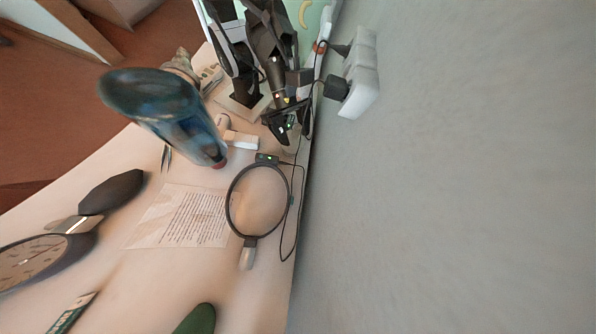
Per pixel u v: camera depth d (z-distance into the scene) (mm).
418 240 120
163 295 273
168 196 327
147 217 307
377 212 164
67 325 248
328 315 217
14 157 1029
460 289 99
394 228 140
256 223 343
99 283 269
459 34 141
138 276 276
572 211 79
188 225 313
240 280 297
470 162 104
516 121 96
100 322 257
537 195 84
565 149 83
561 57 94
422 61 165
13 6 1207
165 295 273
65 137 1106
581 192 78
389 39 239
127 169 335
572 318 77
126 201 312
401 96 175
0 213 807
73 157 1067
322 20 335
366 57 249
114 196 287
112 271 275
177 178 346
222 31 277
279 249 328
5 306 257
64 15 1189
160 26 1714
